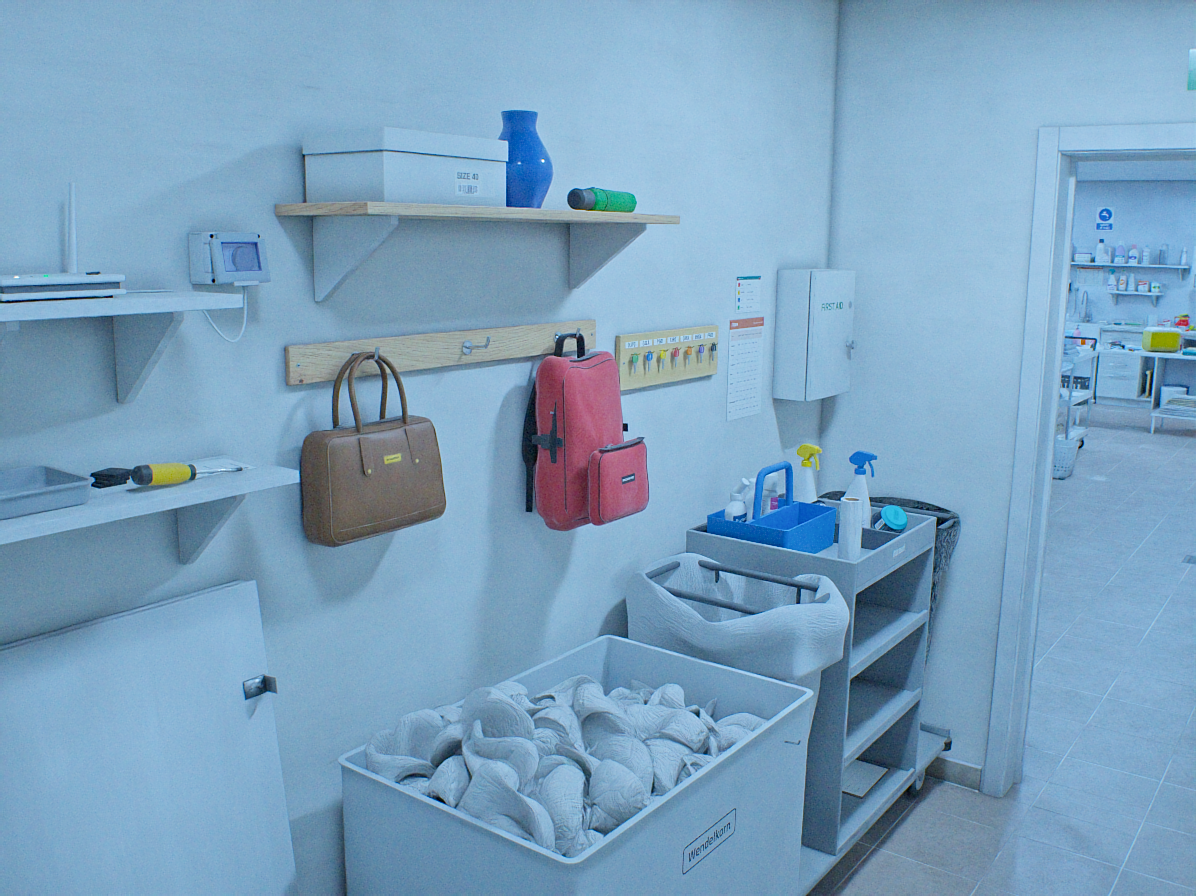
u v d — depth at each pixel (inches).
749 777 84.62
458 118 85.24
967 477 135.25
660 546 117.24
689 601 114.91
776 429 136.06
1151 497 306.26
